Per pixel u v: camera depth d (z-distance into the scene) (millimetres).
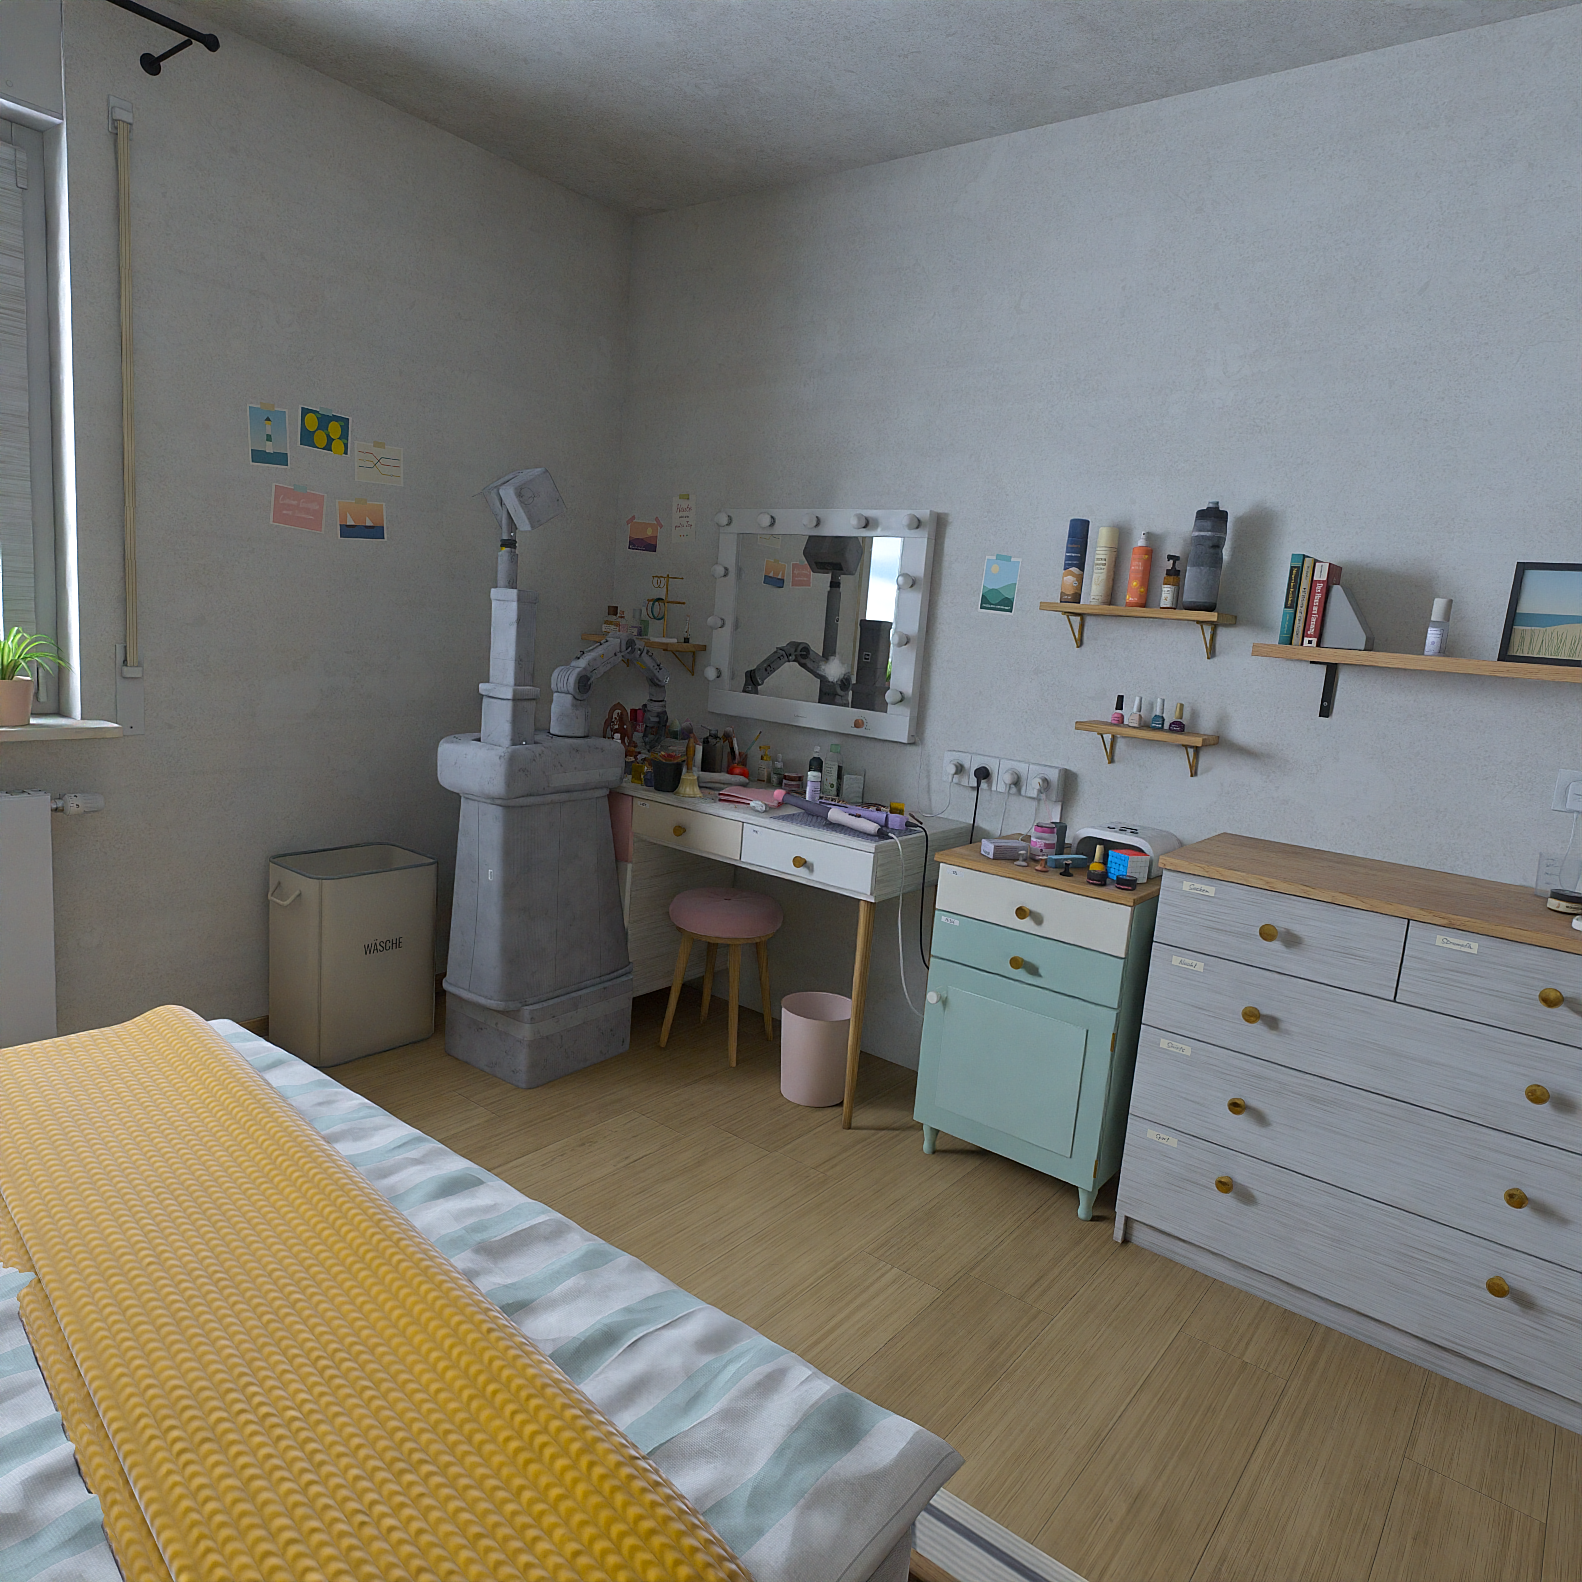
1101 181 2584
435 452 3117
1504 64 2085
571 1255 1169
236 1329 981
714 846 2856
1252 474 2424
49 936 2433
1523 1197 1804
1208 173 2433
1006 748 2854
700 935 2973
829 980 3281
